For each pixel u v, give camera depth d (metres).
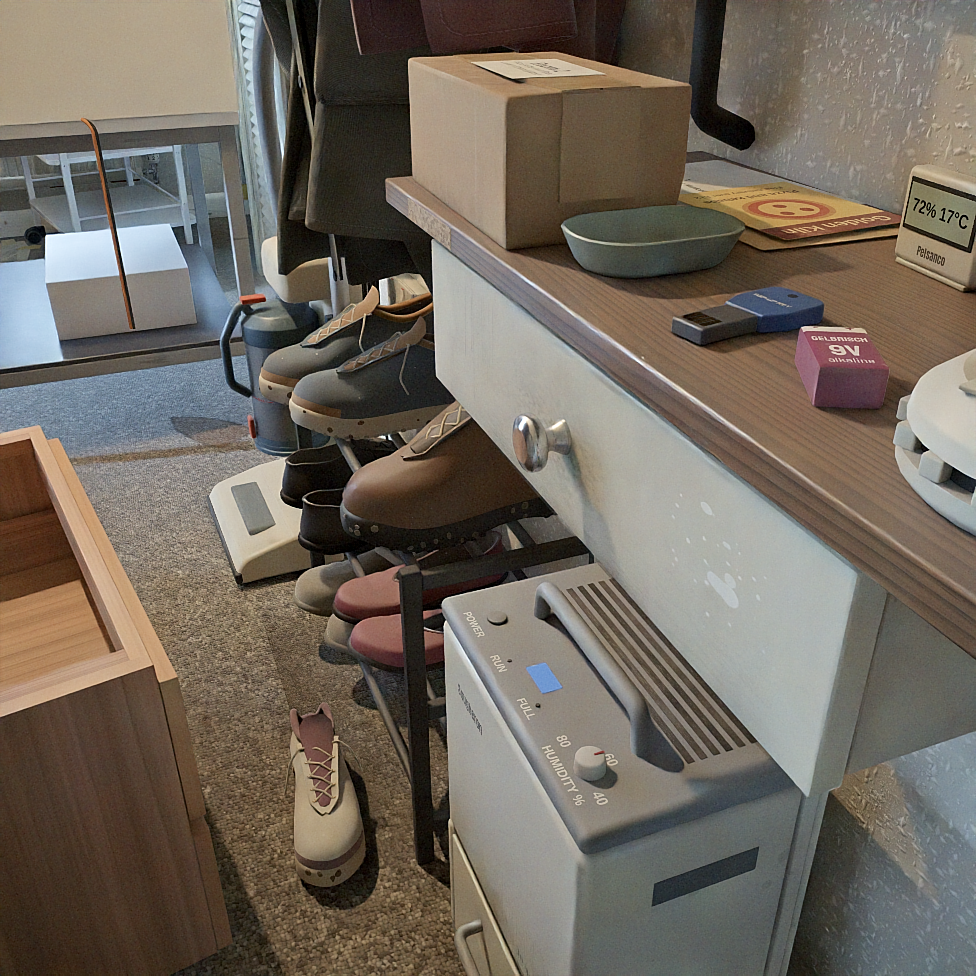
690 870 0.713
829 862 0.841
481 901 0.958
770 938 0.806
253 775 1.343
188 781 0.983
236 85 1.937
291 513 1.794
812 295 0.489
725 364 0.411
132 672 0.893
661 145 0.564
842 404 0.370
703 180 0.705
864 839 0.789
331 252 1.204
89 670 0.895
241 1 2.872
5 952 0.951
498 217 0.561
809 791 0.367
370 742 1.396
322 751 1.228
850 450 0.342
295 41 1.071
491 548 1.268
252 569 1.720
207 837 1.029
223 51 1.896
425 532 1.025
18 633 1.259
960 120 0.575
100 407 2.403
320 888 1.182
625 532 0.473
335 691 1.491
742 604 0.386
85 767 0.910
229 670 1.536
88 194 3.601
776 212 0.616
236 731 1.417
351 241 1.184
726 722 0.748
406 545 1.026
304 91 1.095
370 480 1.015
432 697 1.370
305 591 1.511
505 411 0.599
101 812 0.941
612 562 0.494
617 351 0.434
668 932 0.740
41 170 3.689
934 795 0.702
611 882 0.683
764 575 0.368
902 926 0.764
